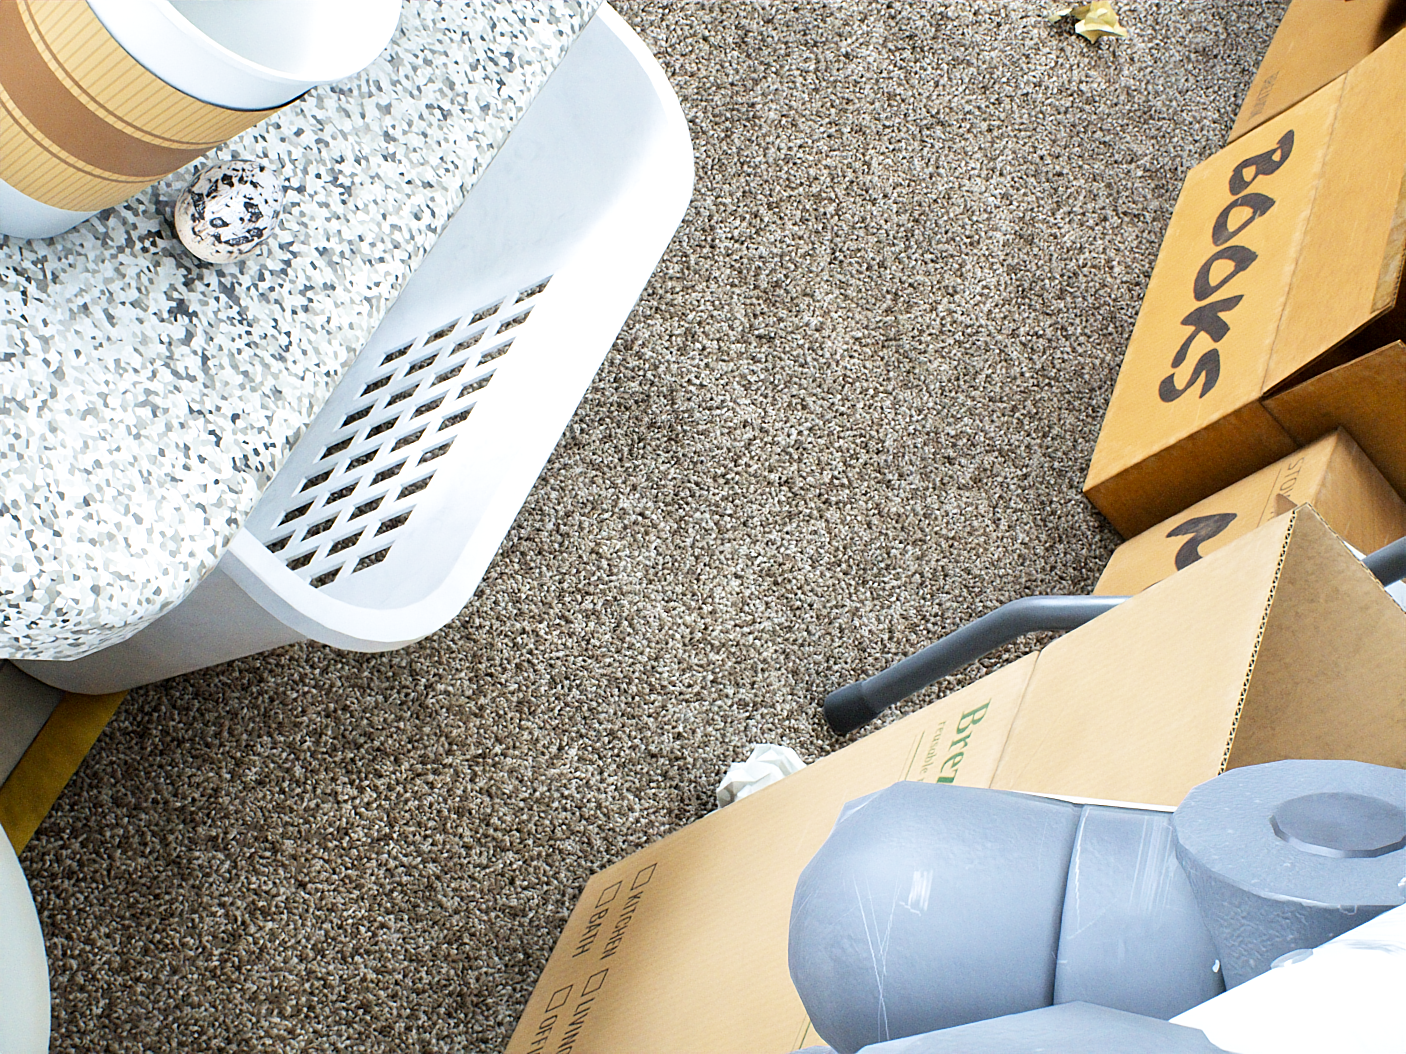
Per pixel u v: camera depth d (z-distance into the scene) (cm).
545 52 100.4
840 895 23.9
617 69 213.0
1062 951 23.3
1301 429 265.7
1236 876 22.9
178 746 199.2
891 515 258.3
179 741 199.0
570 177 215.7
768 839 201.3
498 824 215.0
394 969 204.2
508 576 225.2
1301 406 263.9
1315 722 191.6
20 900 131.8
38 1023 130.4
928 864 23.7
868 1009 23.7
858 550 253.7
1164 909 23.2
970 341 275.6
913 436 264.8
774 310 258.6
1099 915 23.3
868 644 249.7
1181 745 170.2
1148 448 273.9
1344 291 265.0
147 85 75.4
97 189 79.8
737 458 247.6
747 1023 184.6
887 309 270.0
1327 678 189.5
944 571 260.3
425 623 178.4
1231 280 285.8
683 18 265.6
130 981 189.0
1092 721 180.6
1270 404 265.1
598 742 225.2
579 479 234.3
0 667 191.4
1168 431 273.5
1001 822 23.9
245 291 87.3
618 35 211.9
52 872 188.7
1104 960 23.2
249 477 84.7
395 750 211.5
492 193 218.9
